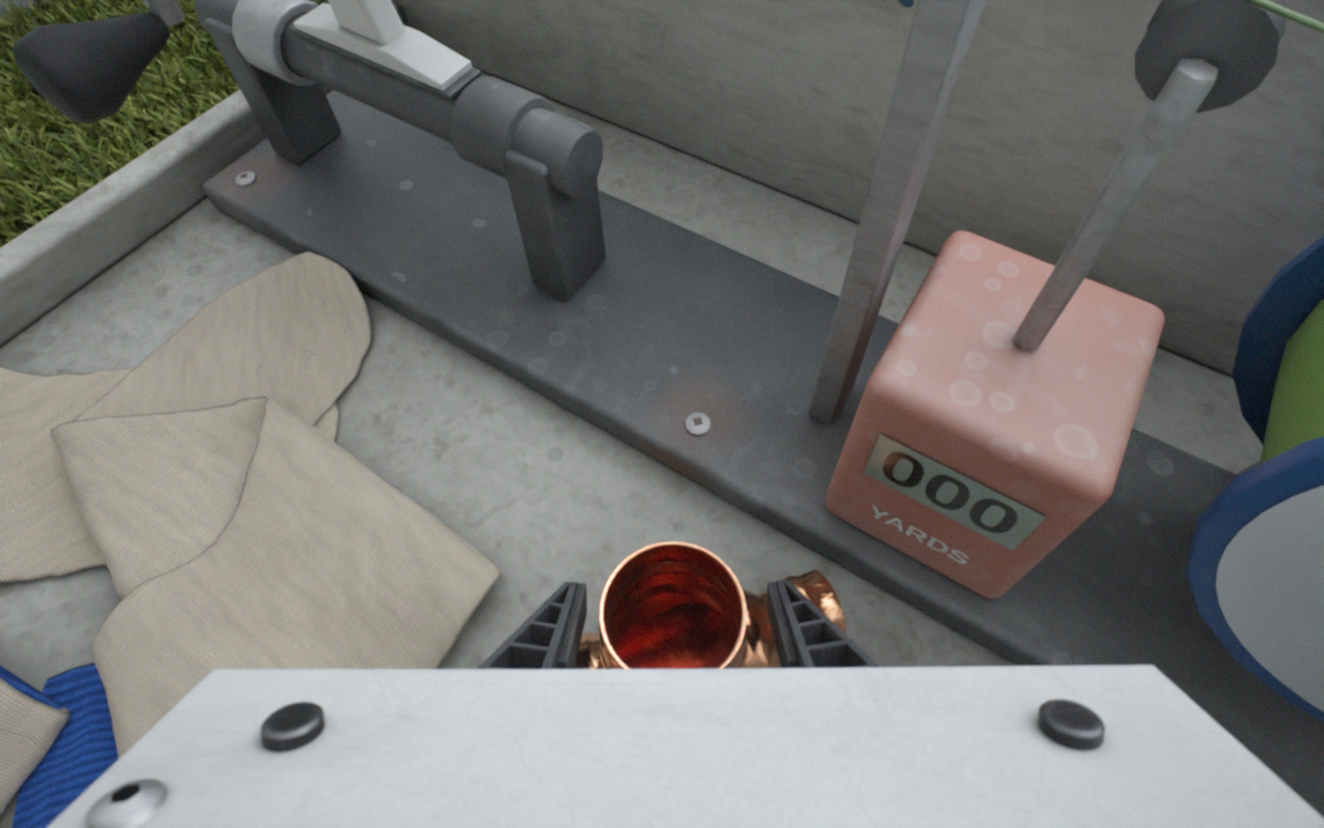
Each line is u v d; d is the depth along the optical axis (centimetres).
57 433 21.8
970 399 14.7
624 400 22.3
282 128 27.3
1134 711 7.8
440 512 21.7
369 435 23.2
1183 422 22.8
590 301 24.5
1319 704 14.8
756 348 23.3
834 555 20.1
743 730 7.6
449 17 32.3
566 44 29.6
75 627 20.0
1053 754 7.2
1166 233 21.5
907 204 15.0
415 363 24.7
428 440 23.1
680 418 21.9
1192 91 10.3
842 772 7.0
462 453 22.8
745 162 28.8
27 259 25.0
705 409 22.1
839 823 6.4
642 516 21.5
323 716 7.7
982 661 19.0
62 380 24.3
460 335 24.1
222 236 28.3
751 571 20.5
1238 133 18.7
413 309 24.8
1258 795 6.6
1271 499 11.9
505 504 21.8
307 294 25.9
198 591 19.2
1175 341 23.8
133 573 19.5
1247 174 19.2
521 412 23.6
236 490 21.5
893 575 19.2
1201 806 6.5
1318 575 12.5
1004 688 8.2
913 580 19.1
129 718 17.2
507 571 20.6
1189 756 7.1
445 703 8.1
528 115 20.4
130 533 20.1
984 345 15.4
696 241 26.0
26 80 209.2
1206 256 21.3
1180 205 20.7
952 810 6.5
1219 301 22.1
